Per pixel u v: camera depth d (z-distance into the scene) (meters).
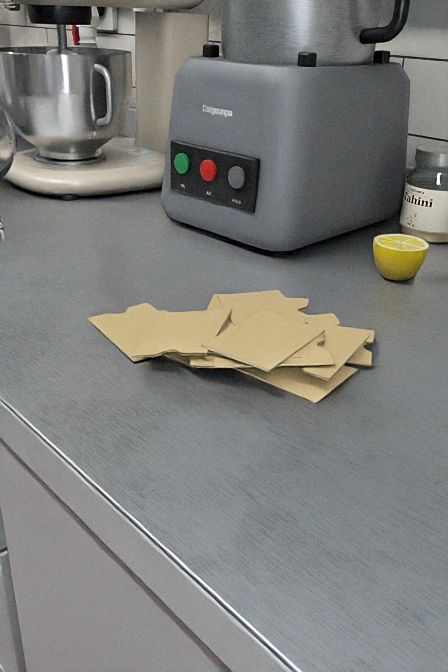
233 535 0.343
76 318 0.576
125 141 1.154
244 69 0.692
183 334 0.517
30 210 0.876
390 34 0.685
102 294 0.627
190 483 0.380
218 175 0.735
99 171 0.943
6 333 0.546
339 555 0.333
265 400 0.464
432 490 0.381
